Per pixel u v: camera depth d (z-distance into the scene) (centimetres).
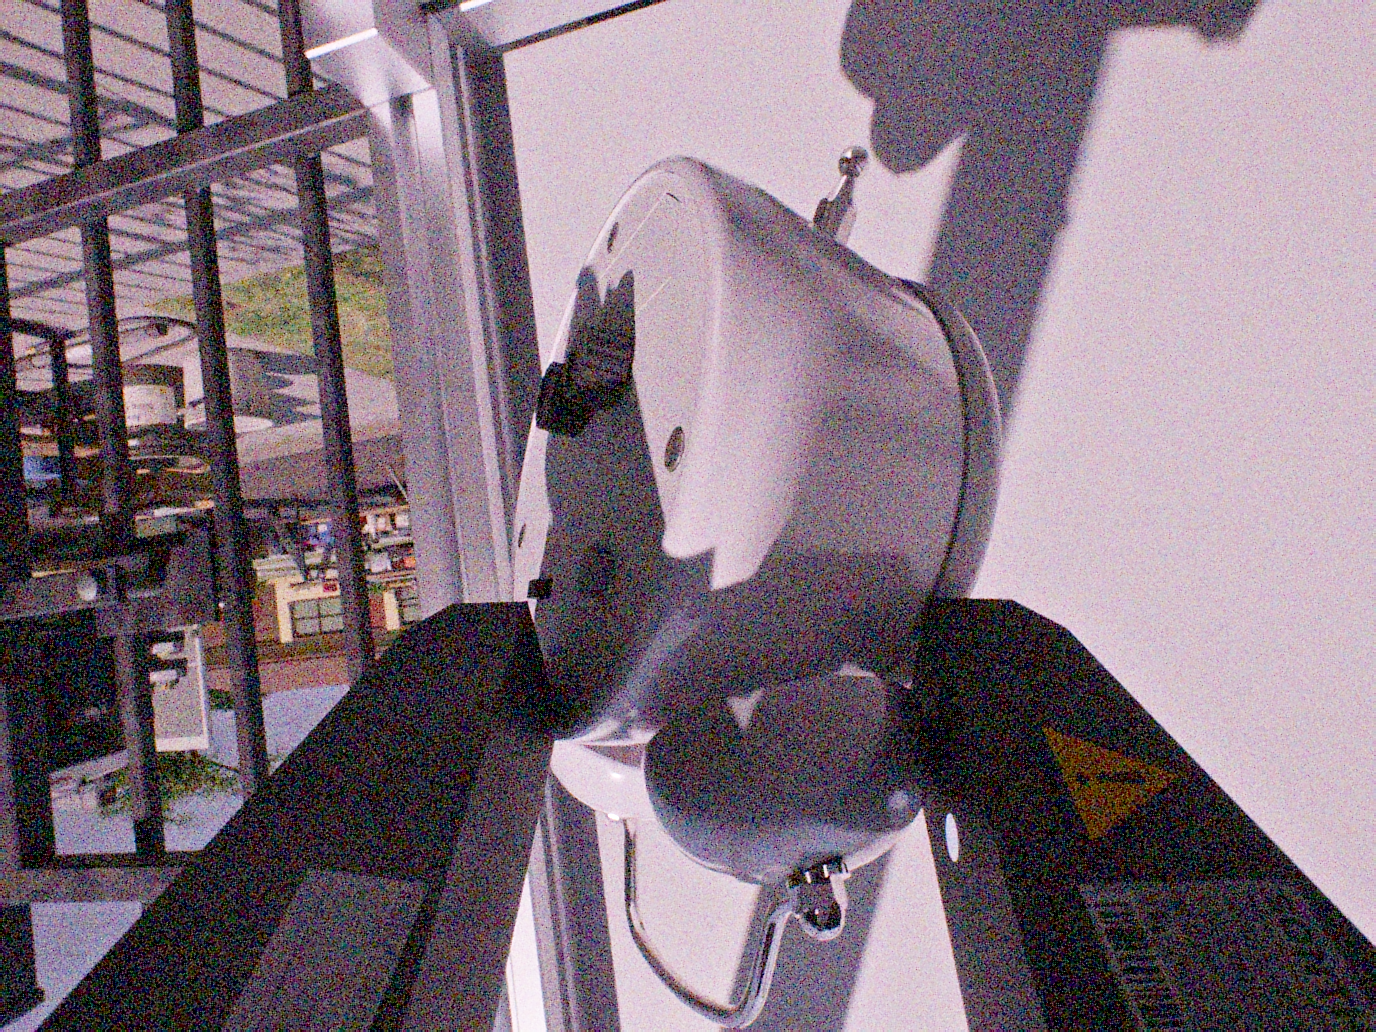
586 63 36.9
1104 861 6.8
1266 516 29.2
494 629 9.5
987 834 7.2
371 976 6.4
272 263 223.3
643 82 36.1
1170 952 6.1
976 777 7.5
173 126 156.2
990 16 32.1
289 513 846.2
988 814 7.2
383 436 496.8
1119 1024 5.8
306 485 661.2
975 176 32.2
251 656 63.6
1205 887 6.5
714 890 34.5
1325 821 28.5
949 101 32.5
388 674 9.1
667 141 35.7
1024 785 7.4
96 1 122.4
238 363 289.4
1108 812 7.1
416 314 34.6
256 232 203.8
